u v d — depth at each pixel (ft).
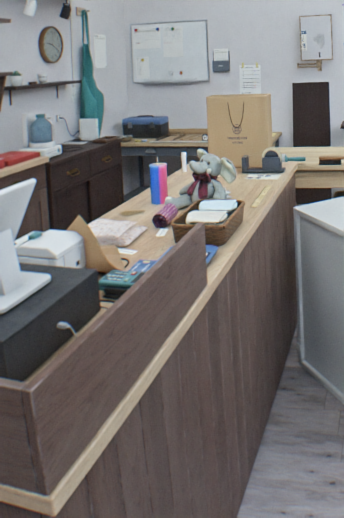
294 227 7.895
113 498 2.539
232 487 4.638
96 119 13.259
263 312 6.285
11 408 1.985
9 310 3.071
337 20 15.776
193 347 3.900
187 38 16.586
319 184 9.538
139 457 2.885
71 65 13.856
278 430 6.376
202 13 16.527
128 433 2.787
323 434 6.262
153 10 16.822
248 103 8.703
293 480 5.487
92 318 3.648
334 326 7.110
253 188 7.342
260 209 6.316
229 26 16.375
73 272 3.692
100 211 12.366
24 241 4.238
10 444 1.994
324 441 6.129
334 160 9.444
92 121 13.227
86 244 4.409
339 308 6.988
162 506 3.115
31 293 3.285
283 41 16.078
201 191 6.355
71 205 11.285
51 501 1.962
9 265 3.288
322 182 9.528
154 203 6.665
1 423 1.998
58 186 10.722
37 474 1.974
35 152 10.194
